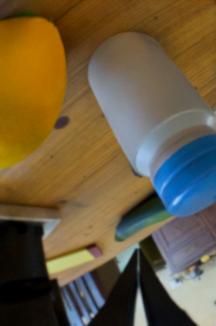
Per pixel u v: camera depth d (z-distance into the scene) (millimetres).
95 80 104
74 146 149
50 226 168
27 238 133
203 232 1606
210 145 67
